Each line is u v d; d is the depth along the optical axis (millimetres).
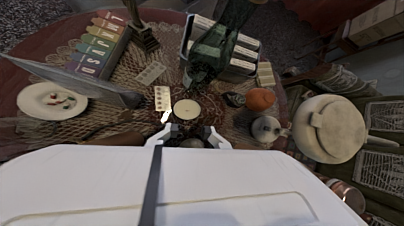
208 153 77
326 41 1726
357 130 133
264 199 58
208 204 51
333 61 1398
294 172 77
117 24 257
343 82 806
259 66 369
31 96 203
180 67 287
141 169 57
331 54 1567
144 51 273
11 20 727
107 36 228
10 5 729
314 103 125
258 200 57
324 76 793
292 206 58
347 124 127
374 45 1103
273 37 1430
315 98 131
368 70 1144
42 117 206
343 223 51
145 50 266
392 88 953
